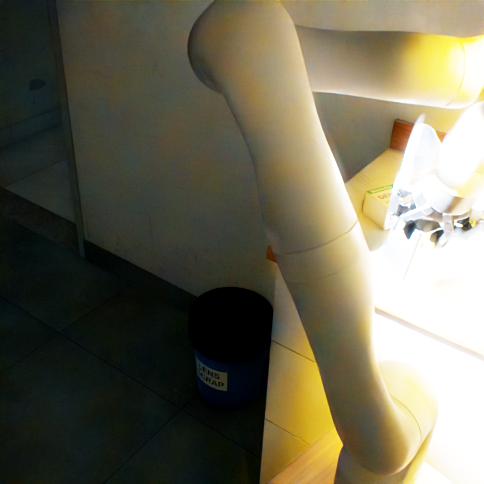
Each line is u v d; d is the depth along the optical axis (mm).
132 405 2002
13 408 1976
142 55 1933
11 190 3052
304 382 1332
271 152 586
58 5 2057
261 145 585
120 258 2465
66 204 2966
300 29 650
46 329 2272
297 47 576
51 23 2110
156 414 1977
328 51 643
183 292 2316
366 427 662
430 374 1122
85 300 2409
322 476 977
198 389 2054
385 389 648
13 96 3359
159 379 2096
